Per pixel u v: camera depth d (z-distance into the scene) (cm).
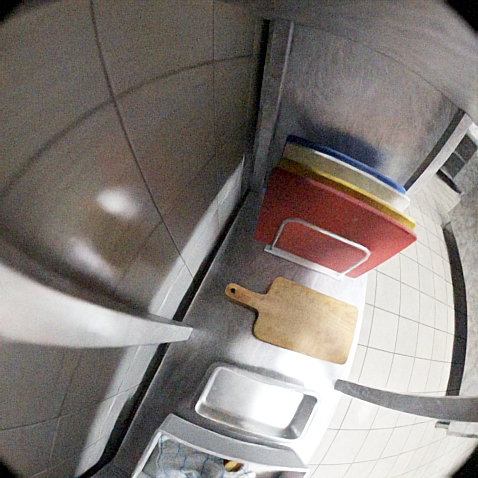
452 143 20.5
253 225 66.1
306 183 34.8
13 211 7.1
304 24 20.7
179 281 47.9
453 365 44.1
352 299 53.3
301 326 44.5
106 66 8.7
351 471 26.8
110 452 26.6
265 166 61.7
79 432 14.8
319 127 46.2
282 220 47.8
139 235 24.9
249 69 32.4
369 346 61.3
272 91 38.0
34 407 7.4
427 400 11.1
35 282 5.5
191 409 32.2
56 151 9.1
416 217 102.4
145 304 33.5
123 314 14.2
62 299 7.4
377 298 72.4
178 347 45.4
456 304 65.6
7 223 6.8
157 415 34.4
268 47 31.0
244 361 44.4
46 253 11.2
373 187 39.2
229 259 59.4
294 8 11.0
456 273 78.1
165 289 40.8
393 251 36.8
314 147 43.2
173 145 23.8
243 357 44.9
